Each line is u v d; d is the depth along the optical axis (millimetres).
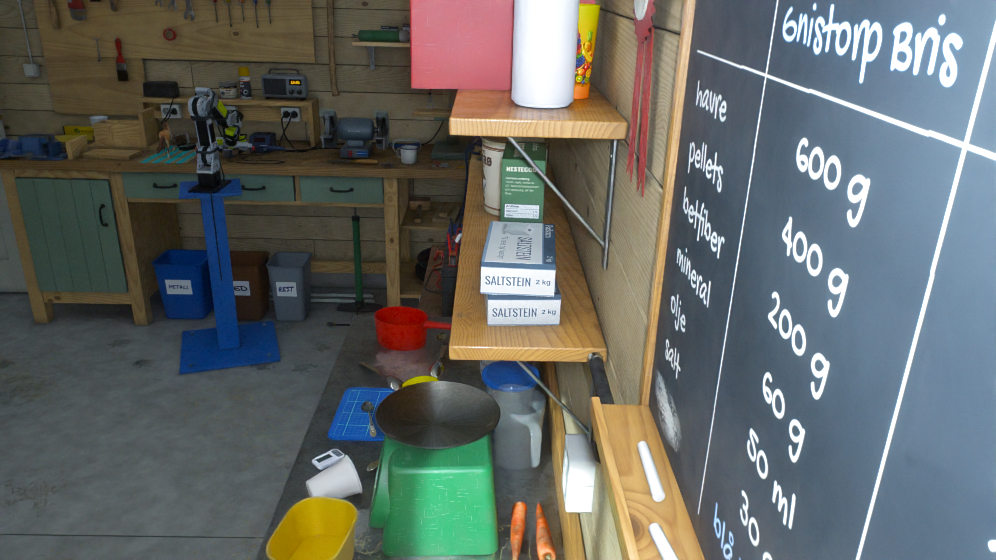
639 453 645
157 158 3740
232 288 3676
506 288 1063
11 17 3983
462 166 3777
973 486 243
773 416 412
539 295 1065
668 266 655
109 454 2967
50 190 3733
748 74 463
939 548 261
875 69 311
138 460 2937
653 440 671
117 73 4029
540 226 1201
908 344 282
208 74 4106
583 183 1342
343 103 4174
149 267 4042
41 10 3944
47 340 3844
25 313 4131
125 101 4126
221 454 2988
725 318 497
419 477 1268
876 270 306
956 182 255
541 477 1536
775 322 412
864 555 311
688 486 578
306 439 1637
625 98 946
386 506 1286
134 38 4002
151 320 4079
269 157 3842
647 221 802
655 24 786
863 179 319
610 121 914
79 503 2694
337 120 3945
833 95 348
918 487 274
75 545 2500
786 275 398
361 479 1514
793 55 395
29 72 4051
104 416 3215
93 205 3766
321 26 4019
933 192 268
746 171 463
